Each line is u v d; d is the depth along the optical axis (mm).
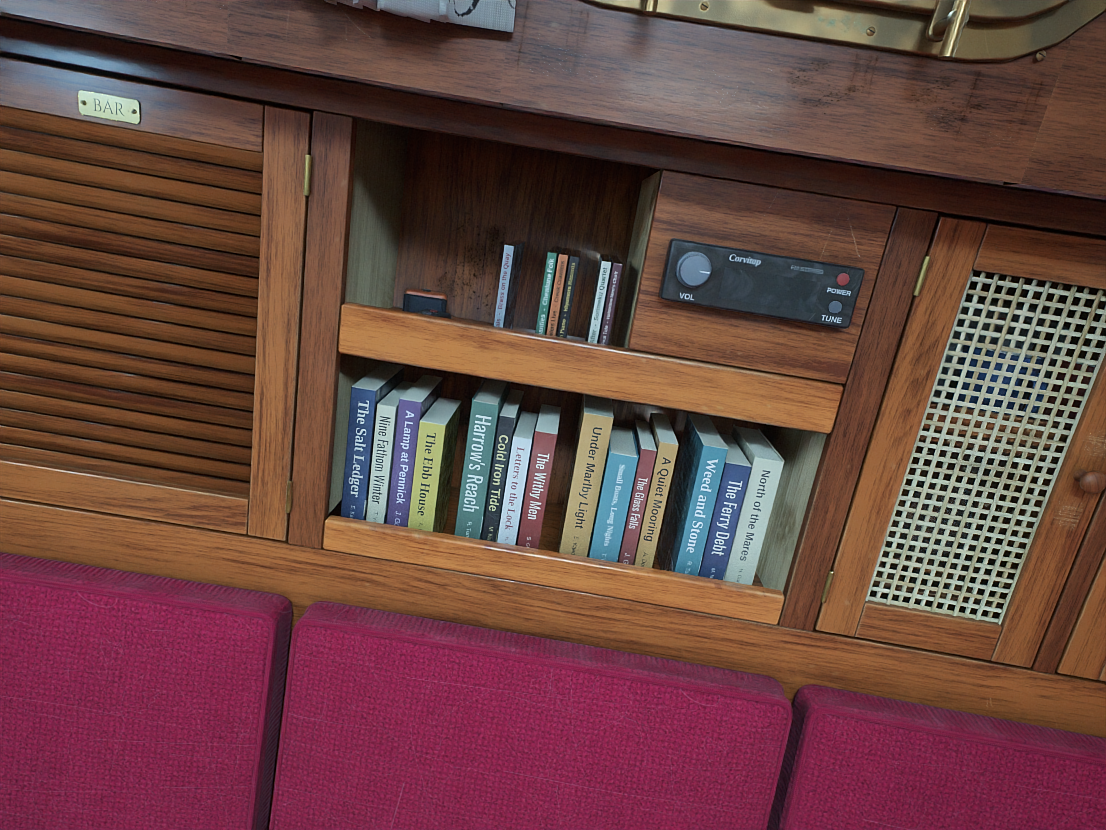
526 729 810
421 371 1065
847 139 583
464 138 973
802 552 812
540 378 770
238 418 808
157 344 786
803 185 706
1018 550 807
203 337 784
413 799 824
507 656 806
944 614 831
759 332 747
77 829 842
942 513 799
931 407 800
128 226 756
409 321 760
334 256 747
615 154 706
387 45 580
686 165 706
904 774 806
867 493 789
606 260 785
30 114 728
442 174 987
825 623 835
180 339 789
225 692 819
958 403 765
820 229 716
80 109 719
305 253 750
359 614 836
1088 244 709
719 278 712
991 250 715
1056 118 572
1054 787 805
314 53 585
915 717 819
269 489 823
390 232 964
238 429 807
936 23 533
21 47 708
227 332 779
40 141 735
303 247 748
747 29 562
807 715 815
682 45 570
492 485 847
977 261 718
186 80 708
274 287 759
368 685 810
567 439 1083
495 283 1024
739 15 557
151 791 836
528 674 806
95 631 809
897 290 729
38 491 838
